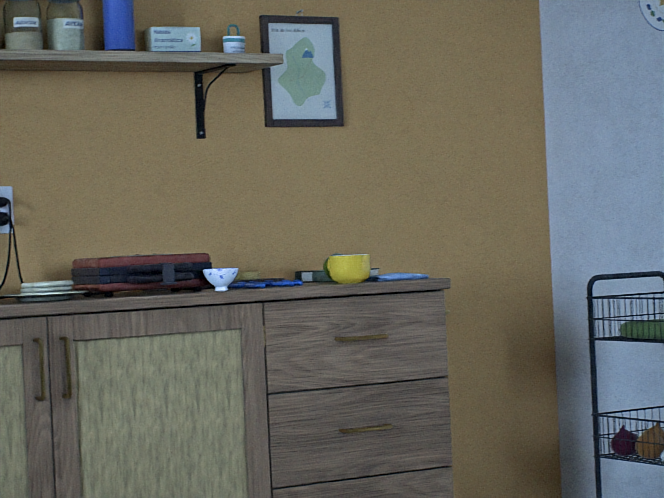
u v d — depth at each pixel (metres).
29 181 4.250
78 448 3.812
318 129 4.668
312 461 4.111
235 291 4.001
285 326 4.081
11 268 4.222
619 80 4.755
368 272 4.222
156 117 4.426
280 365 4.072
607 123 4.808
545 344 5.041
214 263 4.502
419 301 4.273
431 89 4.856
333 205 4.687
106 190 4.353
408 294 4.257
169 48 4.319
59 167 4.290
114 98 4.368
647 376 4.706
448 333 4.869
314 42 4.657
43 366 3.734
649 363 4.697
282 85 4.604
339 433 4.150
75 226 4.308
